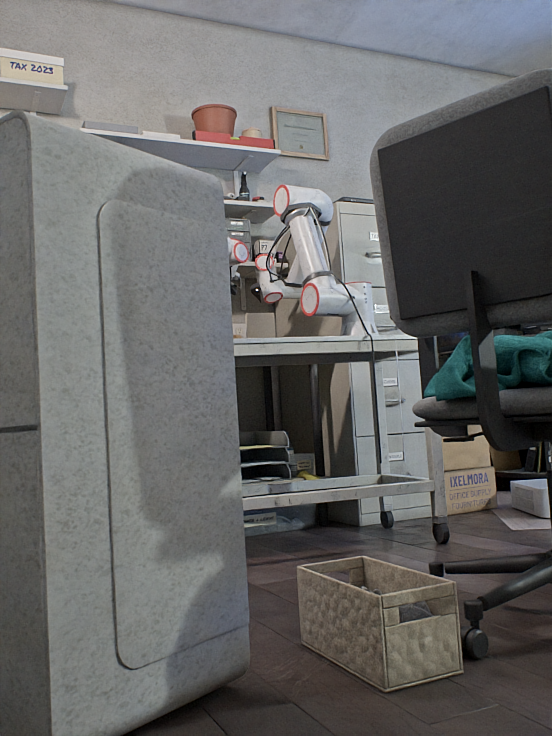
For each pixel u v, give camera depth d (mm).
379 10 3516
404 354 2516
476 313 1241
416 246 1341
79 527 925
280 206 2614
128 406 1004
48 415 906
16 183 944
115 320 1001
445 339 3680
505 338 1401
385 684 1109
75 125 3187
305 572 1353
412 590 1146
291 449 3075
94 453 955
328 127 3737
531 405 1266
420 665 1138
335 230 2913
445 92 4087
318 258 2494
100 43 3273
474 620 1248
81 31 3242
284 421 3414
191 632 1055
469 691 1095
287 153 3595
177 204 1126
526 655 1238
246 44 3585
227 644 1117
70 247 958
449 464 2986
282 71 3656
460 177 1267
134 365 1020
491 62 4117
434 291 1324
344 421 2883
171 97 3390
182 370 1094
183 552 1058
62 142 965
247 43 3588
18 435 927
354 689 1132
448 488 2949
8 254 952
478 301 1251
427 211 1319
